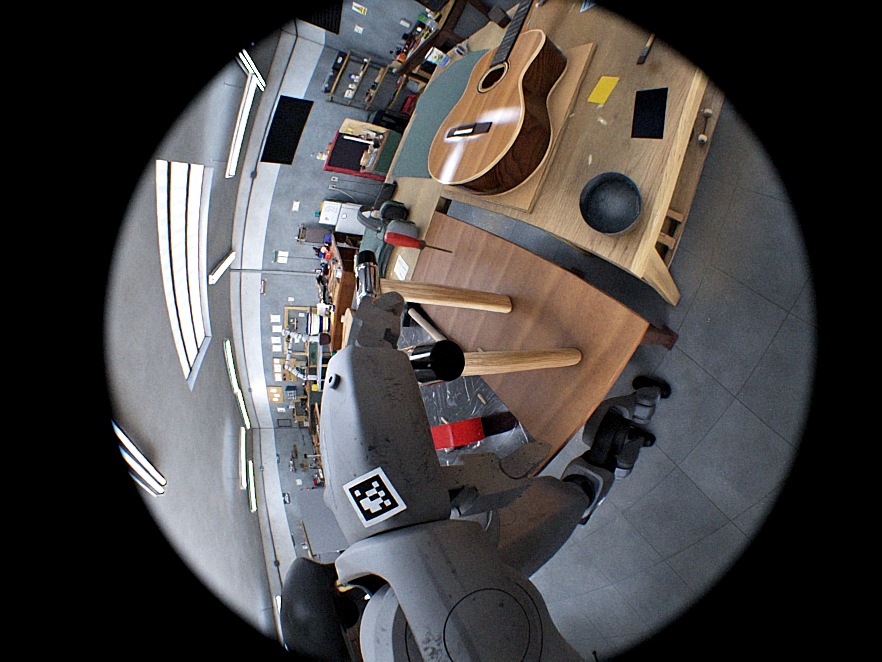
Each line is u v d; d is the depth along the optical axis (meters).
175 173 1.074
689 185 0.572
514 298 0.513
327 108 2.659
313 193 3.498
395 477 0.072
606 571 0.873
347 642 0.118
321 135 2.927
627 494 0.926
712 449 0.631
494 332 0.557
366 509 0.064
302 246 3.929
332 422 0.084
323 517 2.731
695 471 0.672
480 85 0.431
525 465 0.125
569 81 0.331
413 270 0.873
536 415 0.460
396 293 0.191
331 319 2.749
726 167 0.532
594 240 0.368
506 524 0.260
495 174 0.439
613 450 0.459
